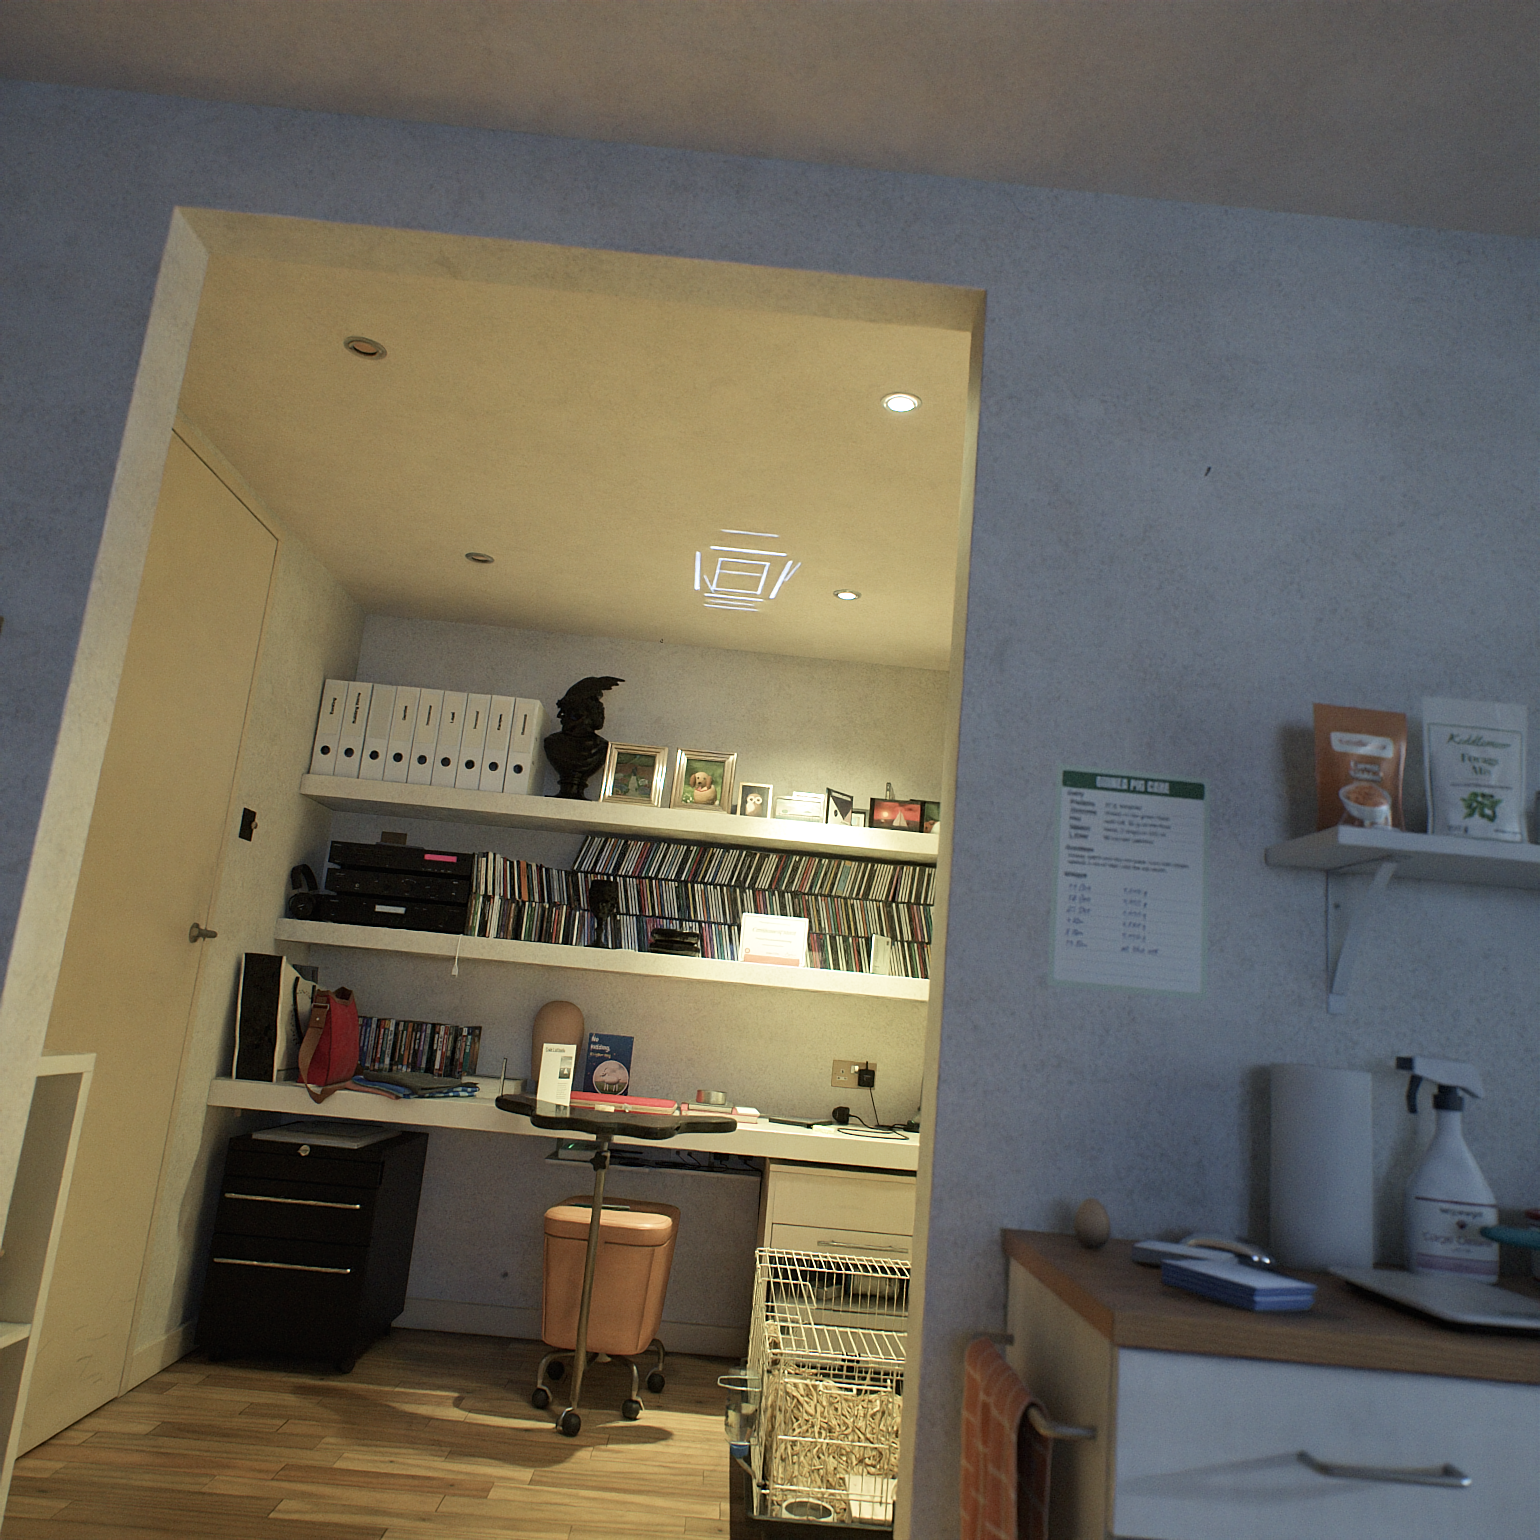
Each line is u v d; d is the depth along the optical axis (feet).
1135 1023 5.166
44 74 5.847
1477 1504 3.505
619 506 10.282
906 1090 13.080
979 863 5.282
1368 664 5.527
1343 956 5.148
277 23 5.397
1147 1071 5.127
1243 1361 3.562
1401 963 5.256
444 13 5.254
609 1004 13.158
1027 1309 4.565
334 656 13.053
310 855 12.913
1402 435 5.764
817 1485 8.842
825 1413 9.578
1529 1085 5.169
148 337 5.670
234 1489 8.192
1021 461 5.672
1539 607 5.611
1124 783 5.374
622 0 5.099
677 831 12.584
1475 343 5.876
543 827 13.225
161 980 9.727
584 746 12.976
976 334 6.032
